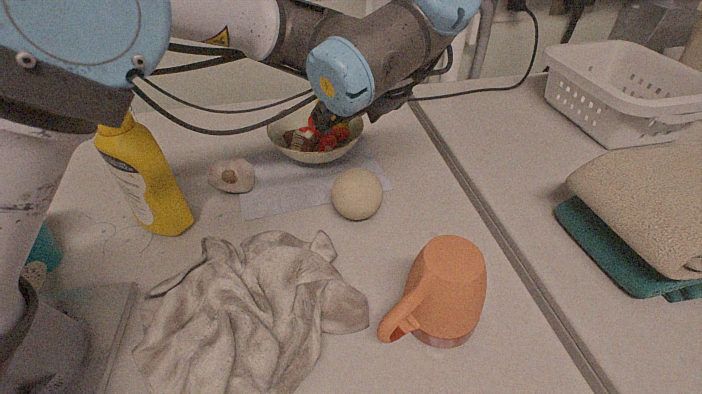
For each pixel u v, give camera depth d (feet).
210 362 1.069
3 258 0.569
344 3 2.451
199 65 1.195
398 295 1.396
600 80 1.985
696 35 2.241
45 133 0.509
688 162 1.445
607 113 2.008
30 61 0.425
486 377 1.163
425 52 1.036
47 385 1.062
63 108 0.475
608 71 2.534
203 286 1.280
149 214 1.556
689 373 1.162
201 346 1.159
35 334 1.050
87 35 0.461
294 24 1.060
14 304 0.651
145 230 1.677
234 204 1.801
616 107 1.870
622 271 1.368
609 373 1.171
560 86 2.347
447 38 1.063
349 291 1.258
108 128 1.307
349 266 1.504
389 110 1.496
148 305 1.309
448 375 1.170
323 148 1.938
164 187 1.498
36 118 0.493
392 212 1.741
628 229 1.286
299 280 1.315
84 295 1.369
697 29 2.231
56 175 0.586
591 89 2.004
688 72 2.073
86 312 1.315
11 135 0.486
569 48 2.397
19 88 0.435
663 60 2.203
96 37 0.468
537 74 2.907
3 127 0.472
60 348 1.104
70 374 1.129
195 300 1.283
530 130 2.276
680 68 2.113
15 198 0.537
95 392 1.108
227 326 1.147
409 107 2.530
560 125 2.315
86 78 0.477
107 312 1.314
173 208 1.559
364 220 1.703
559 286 1.415
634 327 1.282
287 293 1.244
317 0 2.484
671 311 1.327
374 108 1.457
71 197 1.861
